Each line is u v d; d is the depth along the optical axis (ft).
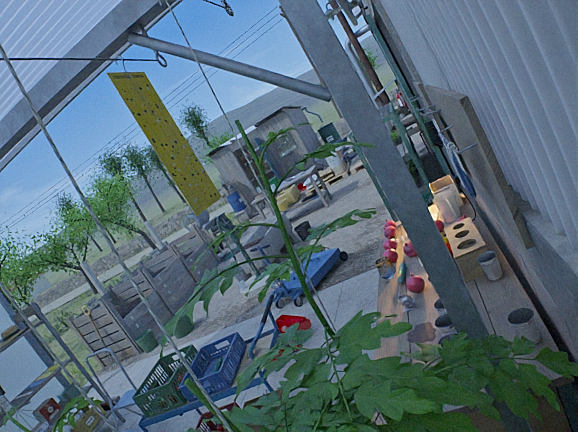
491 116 2.966
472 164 4.072
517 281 4.605
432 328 4.733
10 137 2.727
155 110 2.052
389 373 1.192
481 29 1.973
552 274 2.740
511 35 1.572
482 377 1.736
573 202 1.900
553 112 1.582
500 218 4.586
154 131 1.962
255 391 10.875
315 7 1.975
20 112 2.633
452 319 2.380
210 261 28.058
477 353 1.864
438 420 1.254
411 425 1.242
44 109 2.636
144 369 17.115
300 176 26.278
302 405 1.290
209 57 2.242
